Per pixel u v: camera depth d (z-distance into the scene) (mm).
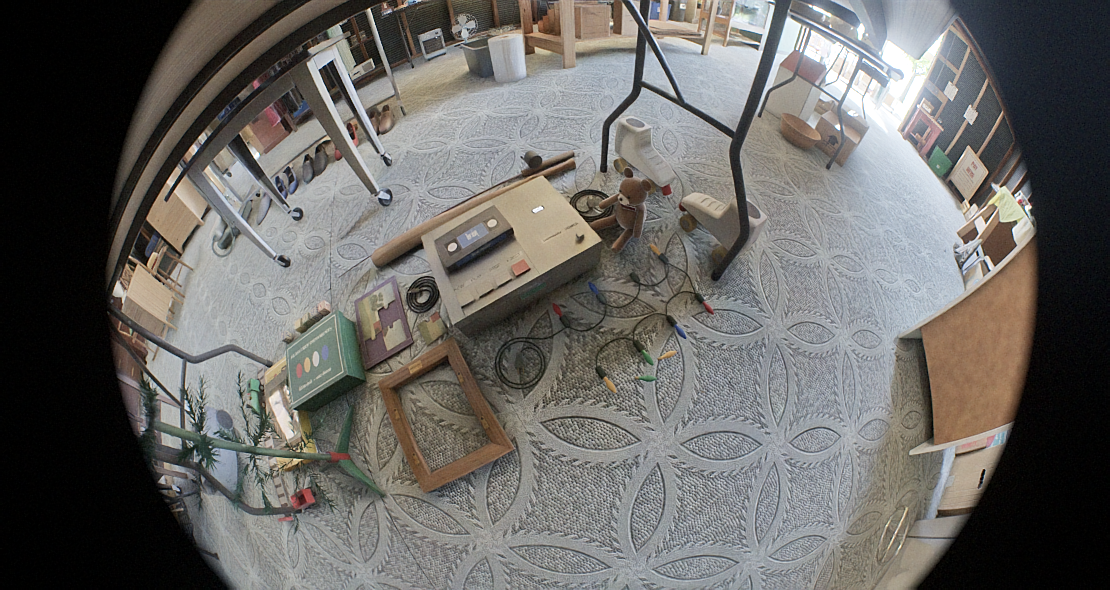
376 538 355
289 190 1087
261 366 562
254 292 741
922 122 1549
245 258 866
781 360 585
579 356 630
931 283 639
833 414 478
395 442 509
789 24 2504
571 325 671
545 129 1137
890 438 373
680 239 797
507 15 2714
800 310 654
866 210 899
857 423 442
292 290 742
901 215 905
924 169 1483
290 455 283
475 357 632
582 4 1387
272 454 237
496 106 1308
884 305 624
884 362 515
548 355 633
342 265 792
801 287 694
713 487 445
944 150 1313
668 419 543
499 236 648
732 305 679
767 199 897
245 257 870
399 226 869
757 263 746
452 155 1073
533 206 730
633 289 716
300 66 360
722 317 663
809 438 461
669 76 423
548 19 1539
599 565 366
